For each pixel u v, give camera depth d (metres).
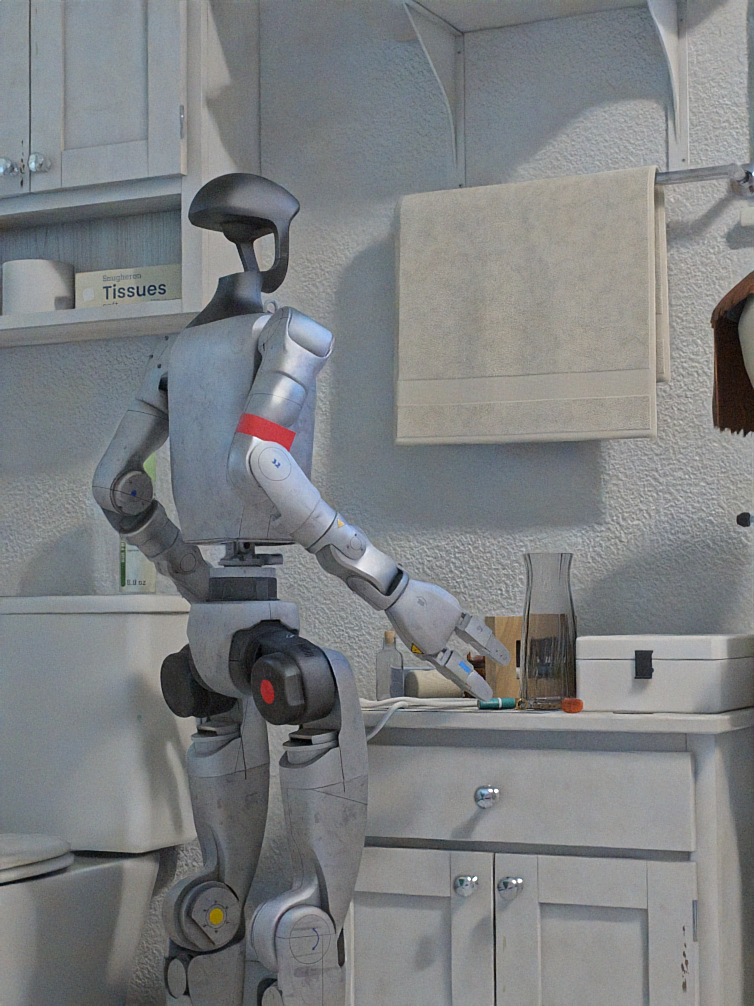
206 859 2.574
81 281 3.003
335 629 2.928
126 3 2.916
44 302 3.048
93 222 3.146
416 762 2.468
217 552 3.025
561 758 2.382
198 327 2.455
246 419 2.270
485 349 2.740
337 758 2.342
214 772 2.520
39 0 2.977
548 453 2.790
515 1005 2.394
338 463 2.939
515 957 2.397
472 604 2.831
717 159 2.699
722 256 2.690
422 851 2.459
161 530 2.588
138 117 2.897
